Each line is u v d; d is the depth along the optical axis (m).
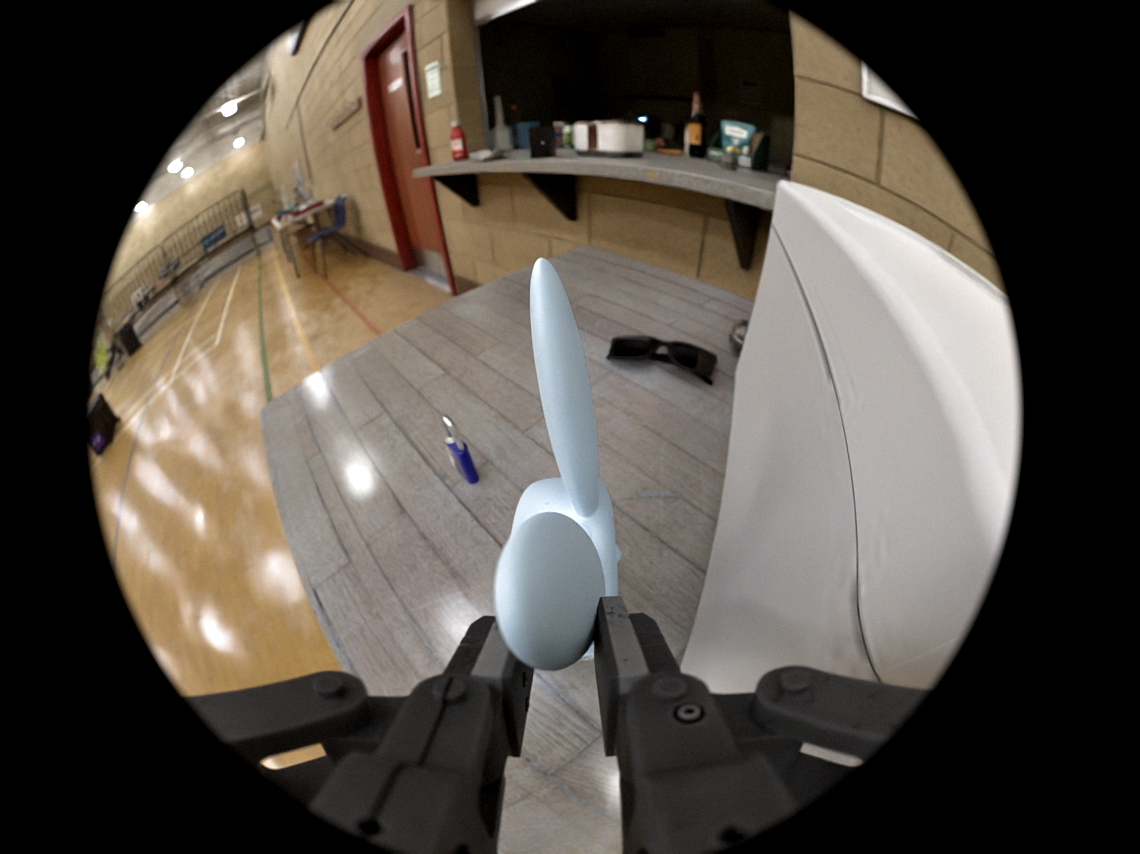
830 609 0.062
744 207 0.642
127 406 2.017
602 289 0.631
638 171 0.670
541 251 1.449
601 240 1.183
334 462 0.373
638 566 0.273
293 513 0.321
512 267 1.669
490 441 0.383
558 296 0.105
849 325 0.093
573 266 0.721
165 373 2.315
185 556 0.901
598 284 0.648
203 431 1.508
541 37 2.187
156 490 1.157
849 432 0.083
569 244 1.308
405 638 0.235
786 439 0.148
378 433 0.403
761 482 0.173
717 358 0.464
